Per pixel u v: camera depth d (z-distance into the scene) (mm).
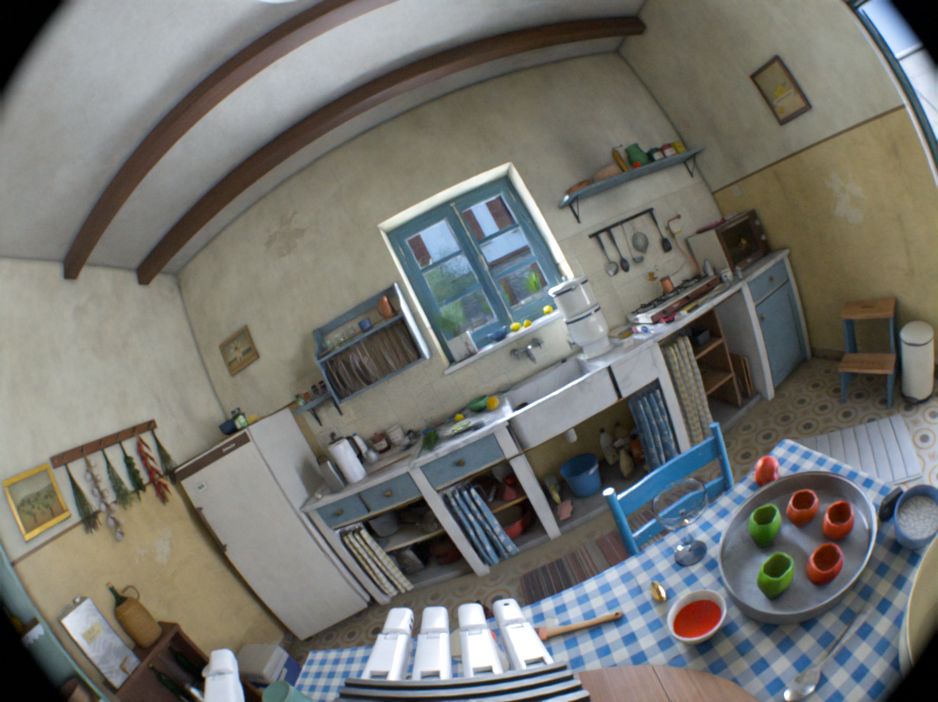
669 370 1729
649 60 1784
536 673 72
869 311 915
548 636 481
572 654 420
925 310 545
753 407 1764
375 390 2213
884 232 724
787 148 1177
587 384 1628
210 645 941
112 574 652
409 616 145
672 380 1737
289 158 1872
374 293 2169
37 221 500
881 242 771
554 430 1649
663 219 2141
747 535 437
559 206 2123
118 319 1365
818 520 329
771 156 1343
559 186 2125
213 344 2175
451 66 1591
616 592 519
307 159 2009
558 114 2074
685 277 2177
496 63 1867
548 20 1490
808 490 369
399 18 1143
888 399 770
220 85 862
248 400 2216
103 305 1236
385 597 1771
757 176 1562
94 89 366
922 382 541
